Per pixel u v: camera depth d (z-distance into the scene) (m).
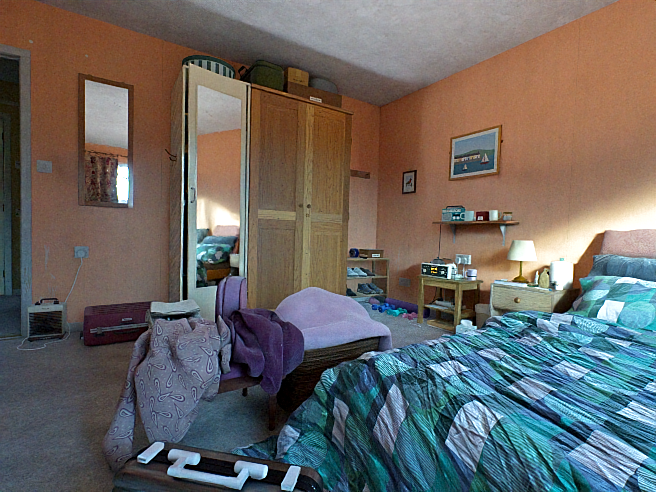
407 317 3.424
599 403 0.849
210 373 1.129
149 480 0.677
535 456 0.662
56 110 2.516
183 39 2.856
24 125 2.413
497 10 2.373
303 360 1.416
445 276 2.979
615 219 2.249
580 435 0.712
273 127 2.827
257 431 1.392
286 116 2.887
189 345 1.134
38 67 2.449
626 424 0.751
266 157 2.807
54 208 2.537
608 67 2.283
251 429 1.405
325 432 1.129
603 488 0.575
